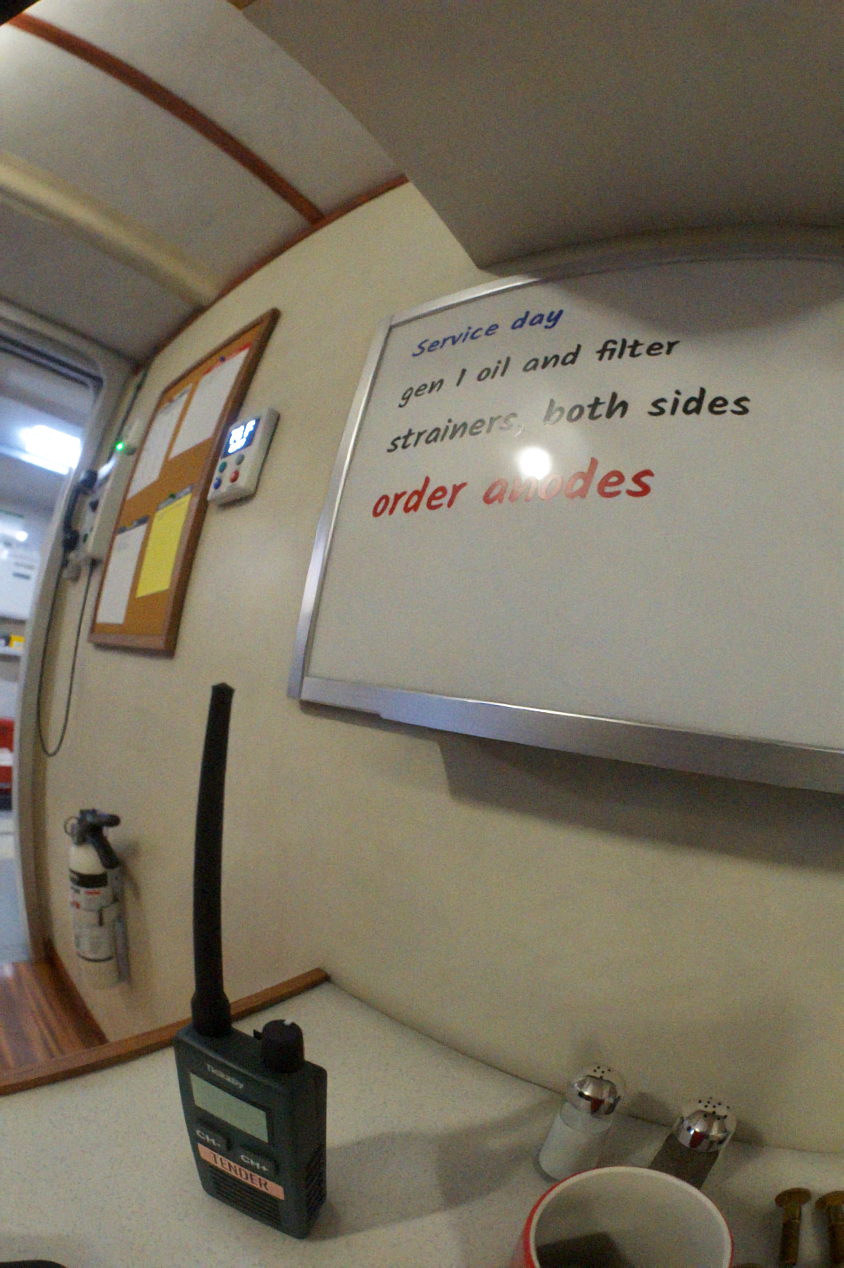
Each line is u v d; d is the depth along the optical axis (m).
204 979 0.142
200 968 0.142
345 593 0.395
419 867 0.348
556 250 0.341
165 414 0.737
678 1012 0.245
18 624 2.212
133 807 0.617
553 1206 0.115
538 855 0.304
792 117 0.114
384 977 0.356
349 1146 0.197
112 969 0.595
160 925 0.561
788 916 0.223
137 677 0.638
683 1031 0.241
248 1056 0.136
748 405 0.244
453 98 0.174
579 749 0.236
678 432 0.268
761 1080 0.208
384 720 0.377
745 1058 0.217
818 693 0.219
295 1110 0.125
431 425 0.370
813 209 0.195
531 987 0.295
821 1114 0.180
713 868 0.250
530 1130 0.230
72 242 0.490
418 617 0.354
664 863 0.264
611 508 0.288
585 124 0.187
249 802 0.457
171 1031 0.245
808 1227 0.111
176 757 0.547
